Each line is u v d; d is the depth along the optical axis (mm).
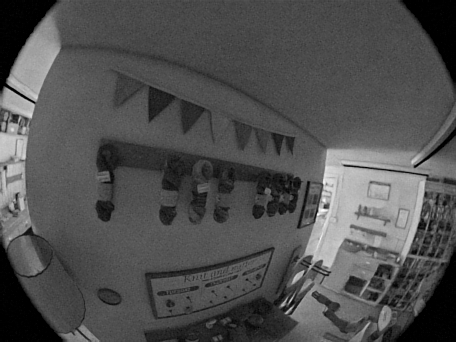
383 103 343
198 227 611
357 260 1418
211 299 668
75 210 312
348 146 1081
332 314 499
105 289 338
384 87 263
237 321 679
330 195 7366
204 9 214
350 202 2096
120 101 375
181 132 534
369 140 767
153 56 411
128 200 440
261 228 852
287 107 729
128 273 426
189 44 359
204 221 625
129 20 202
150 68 425
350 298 1207
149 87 430
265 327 622
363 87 336
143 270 467
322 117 720
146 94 438
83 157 331
